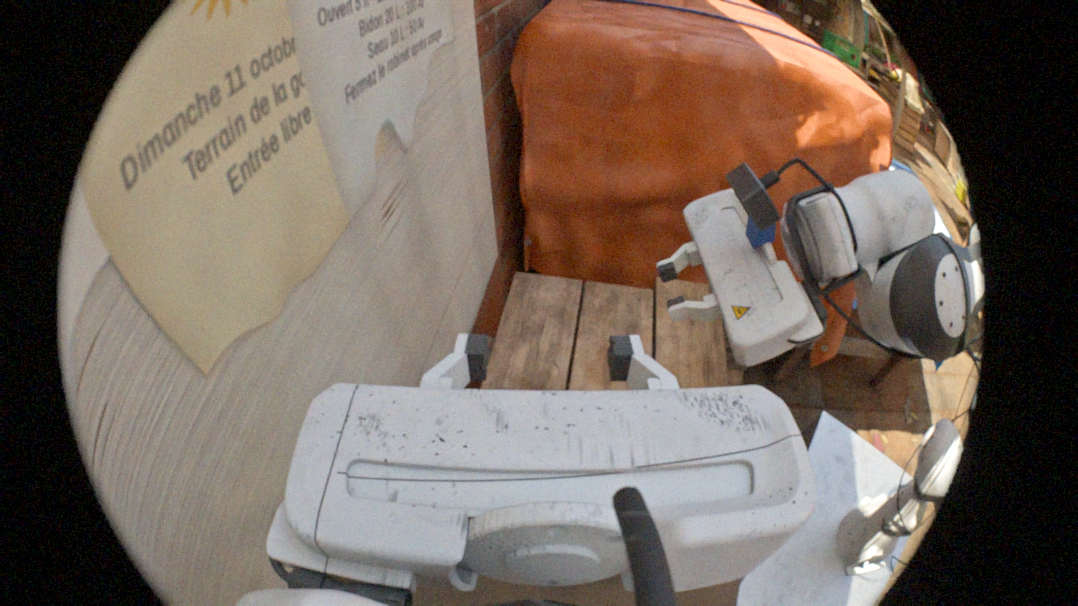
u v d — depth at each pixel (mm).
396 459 135
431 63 474
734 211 392
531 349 782
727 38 648
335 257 362
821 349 1021
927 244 201
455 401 158
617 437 142
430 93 493
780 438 132
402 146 452
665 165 790
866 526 499
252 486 265
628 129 753
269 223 264
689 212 422
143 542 135
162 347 181
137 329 160
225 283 229
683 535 100
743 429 141
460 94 594
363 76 337
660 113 726
